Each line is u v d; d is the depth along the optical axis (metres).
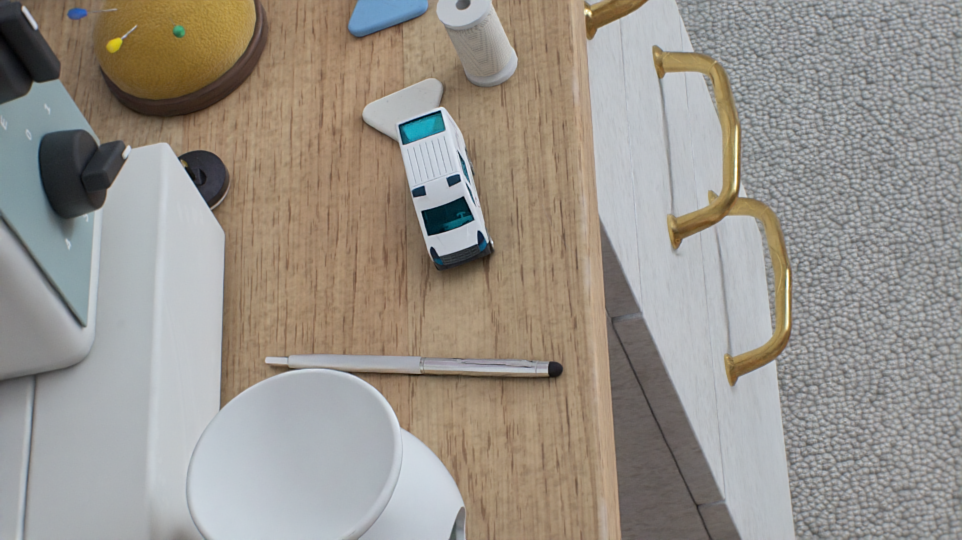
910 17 2.185
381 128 1.263
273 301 1.230
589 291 1.185
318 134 1.278
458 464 1.152
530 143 1.239
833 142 2.137
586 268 1.191
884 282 2.051
